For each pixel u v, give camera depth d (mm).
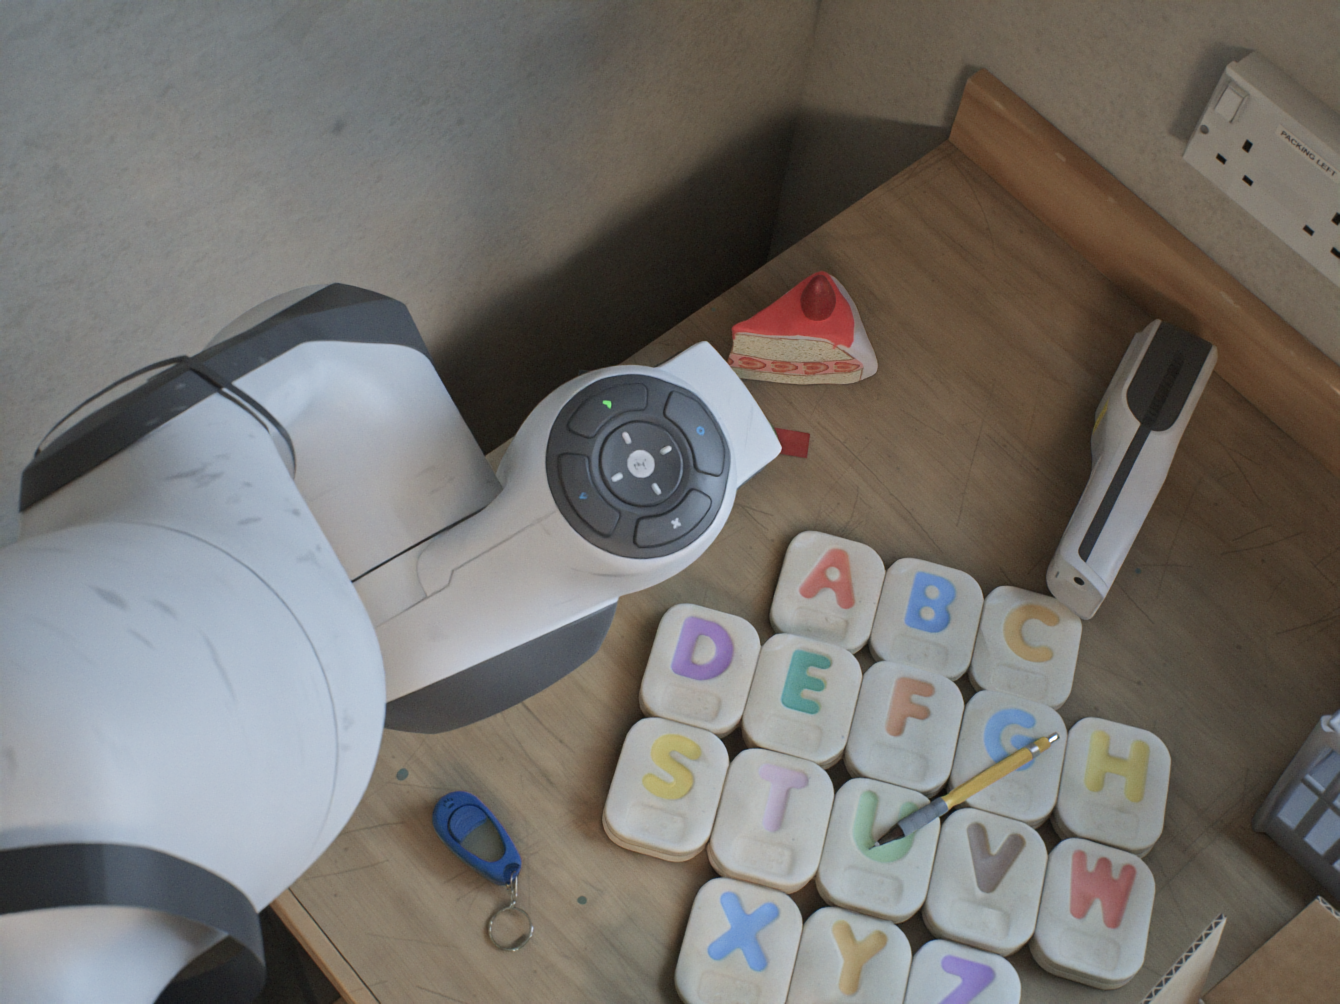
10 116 912
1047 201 1319
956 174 1354
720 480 658
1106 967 1050
